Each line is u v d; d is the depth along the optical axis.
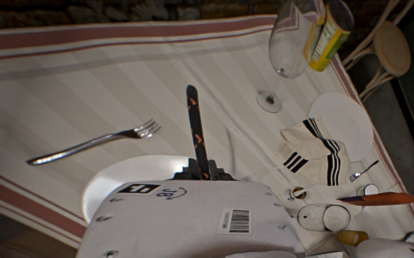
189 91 0.139
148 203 0.072
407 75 1.534
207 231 0.063
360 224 0.524
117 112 0.247
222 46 0.308
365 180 0.523
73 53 0.222
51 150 0.220
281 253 0.055
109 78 0.241
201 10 0.633
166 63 0.270
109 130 0.245
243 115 0.334
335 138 0.444
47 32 0.210
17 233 0.650
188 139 0.292
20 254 0.391
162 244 0.054
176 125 0.283
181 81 0.282
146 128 0.261
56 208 0.222
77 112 0.229
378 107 1.637
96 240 0.053
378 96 1.627
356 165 0.499
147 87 0.262
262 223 0.076
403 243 0.246
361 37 1.311
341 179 0.471
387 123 1.720
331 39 0.335
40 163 0.213
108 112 0.243
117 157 0.250
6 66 0.199
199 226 0.064
